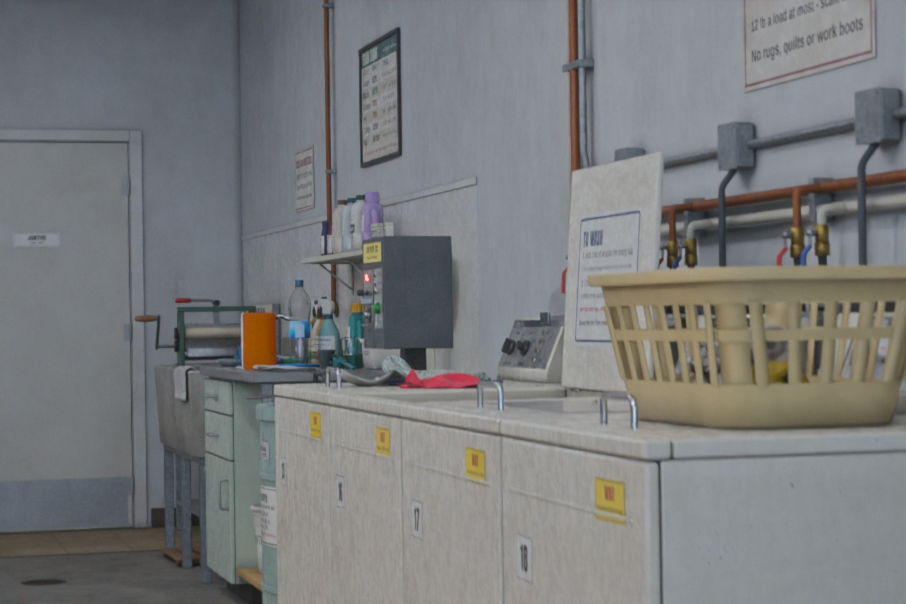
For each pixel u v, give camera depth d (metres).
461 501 3.549
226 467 7.706
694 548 2.705
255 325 7.516
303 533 4.900
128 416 10.672
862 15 3.956
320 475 4.699
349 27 8.302
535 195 5.965
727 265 4.614
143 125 10.720
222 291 10.823
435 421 3.705
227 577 7.717
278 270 9.863
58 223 10.586
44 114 10.583
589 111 5.500
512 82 6.168
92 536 10.293
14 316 10.520
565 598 3.011
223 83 10.837
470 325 6.644
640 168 4.274
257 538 7.488
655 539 2.690
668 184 4.954
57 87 10.602
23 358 10.530
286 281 9.671
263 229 10.238
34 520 10.534
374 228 7.357
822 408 2.881
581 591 2.941
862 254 3.832
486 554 3.405
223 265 10.826
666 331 3.004
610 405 3.694
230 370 7.500
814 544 2.752
